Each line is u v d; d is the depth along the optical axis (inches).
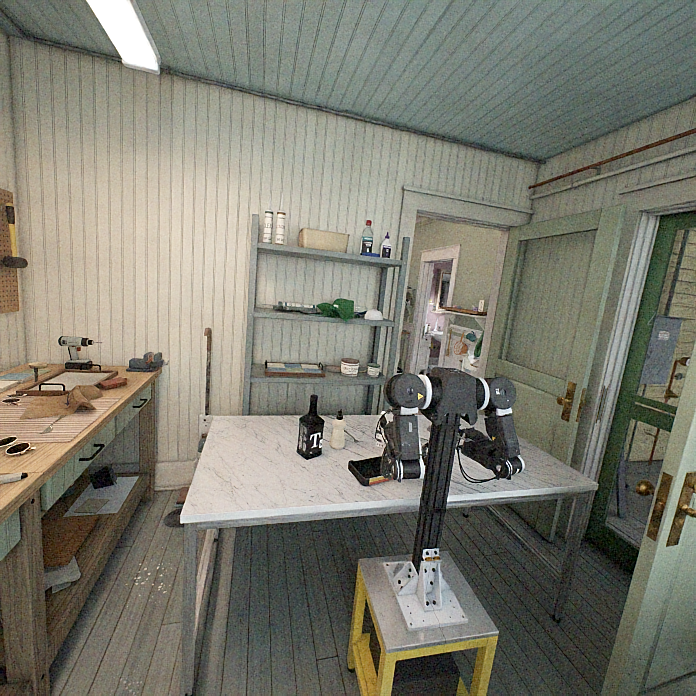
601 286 73.18
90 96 70.92
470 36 54.93
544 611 63.90
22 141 69.45
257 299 86.83
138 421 84.87
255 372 79.85
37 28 63.28
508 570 72.91
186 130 76.31
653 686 44.64
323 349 93.68
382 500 46.82
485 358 110.85
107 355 80.45
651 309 73.53
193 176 78.28
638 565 40.16
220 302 84.70
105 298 78.23
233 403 90.08
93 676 46.91
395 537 79.44
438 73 64.75
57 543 57.05
